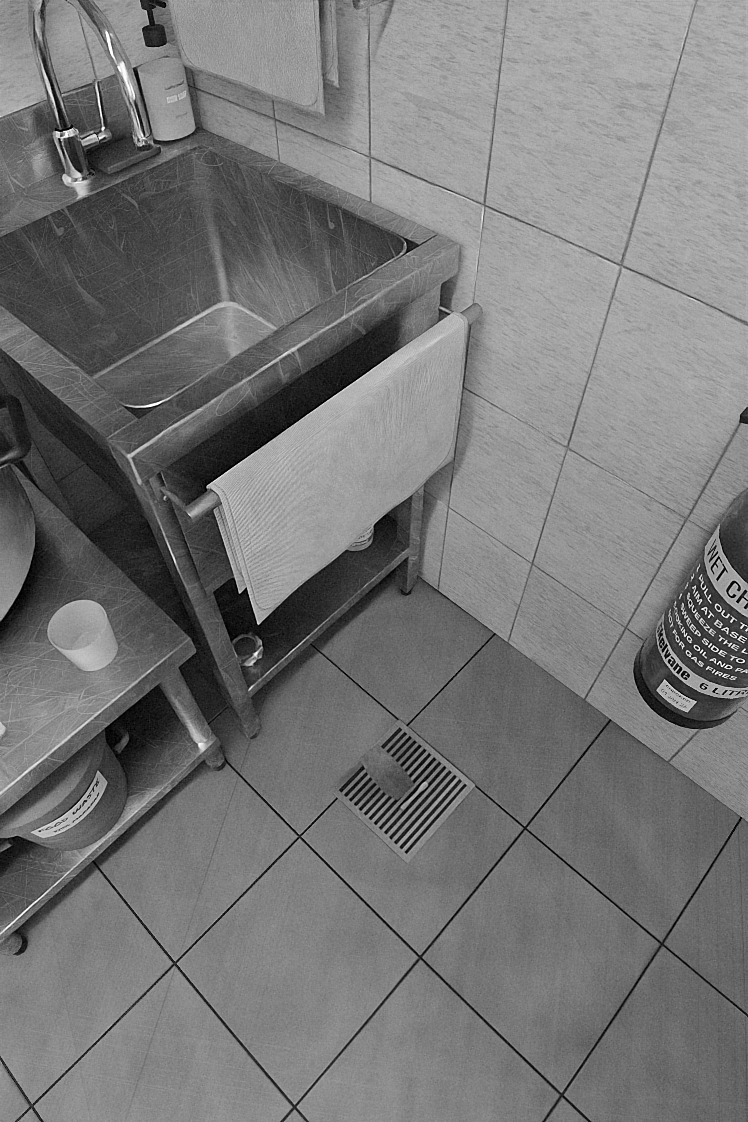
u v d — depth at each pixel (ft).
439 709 4.727
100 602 3.112
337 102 3.053
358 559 4.645
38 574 3.204
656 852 4.160
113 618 3.063
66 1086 3.492
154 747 4.042
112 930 3.942
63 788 3.019
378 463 3.120
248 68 2.945
